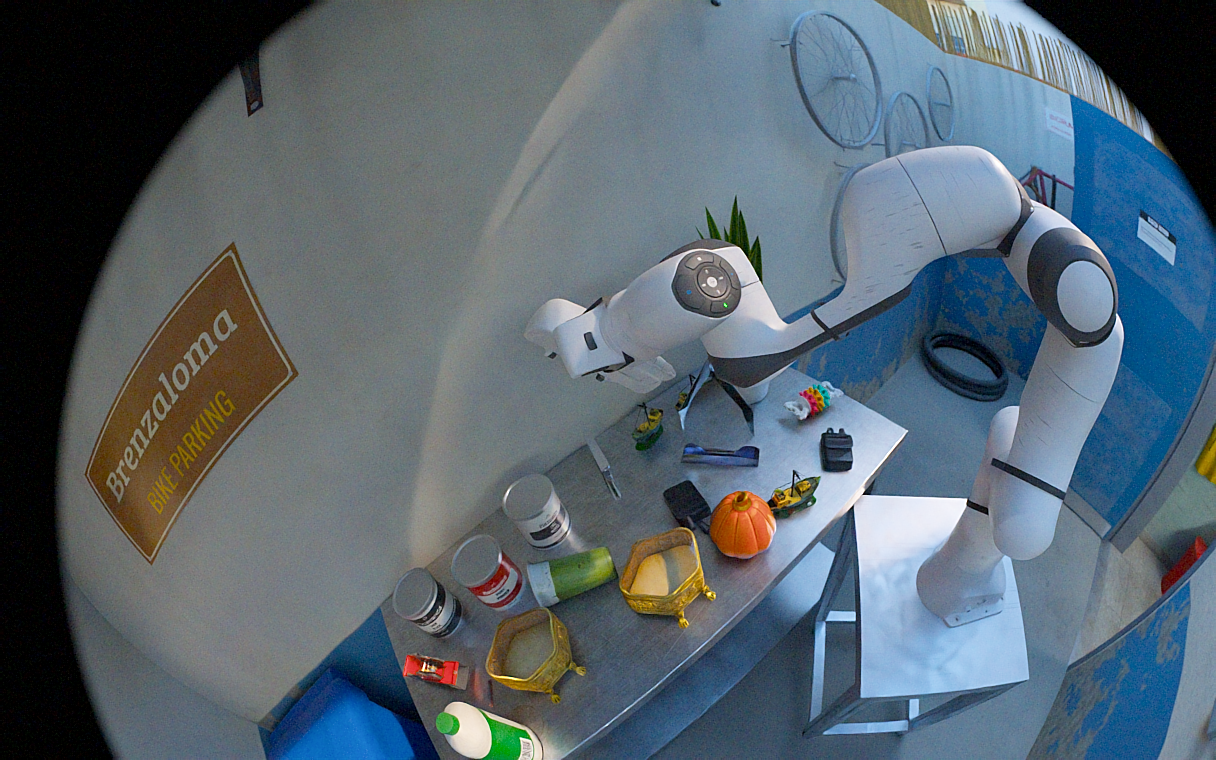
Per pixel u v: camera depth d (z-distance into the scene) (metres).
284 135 0.185
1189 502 0.705
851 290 0.337
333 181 0.321
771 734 1.254
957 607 0.608
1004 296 1.839
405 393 0.644
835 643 1.412
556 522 0.800
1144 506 0.949
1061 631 1.124
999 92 0.720
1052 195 1.008
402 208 0.442
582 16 0.326
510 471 0.912
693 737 1.297
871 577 0.742
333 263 0.414
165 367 0.223
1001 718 1.027
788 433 0.916
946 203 0.216
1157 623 0.477
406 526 0.785
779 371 0.449
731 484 0.855
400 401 0.644
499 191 0.535
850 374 1.820
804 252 1.131
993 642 0.590
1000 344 2.097
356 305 0.488
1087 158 0.374
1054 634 1.132
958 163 0.188
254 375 0.396
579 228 0.681
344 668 0.809
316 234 0.360
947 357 2.318
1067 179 0.820
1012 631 0.588
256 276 0.314
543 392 0.858
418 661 0.674
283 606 0.612
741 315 0.414
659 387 1.079
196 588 0.402
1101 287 0.142
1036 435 0.338
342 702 0.641
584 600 0.748
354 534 0.696
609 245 0.746
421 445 0.723
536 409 0.870
